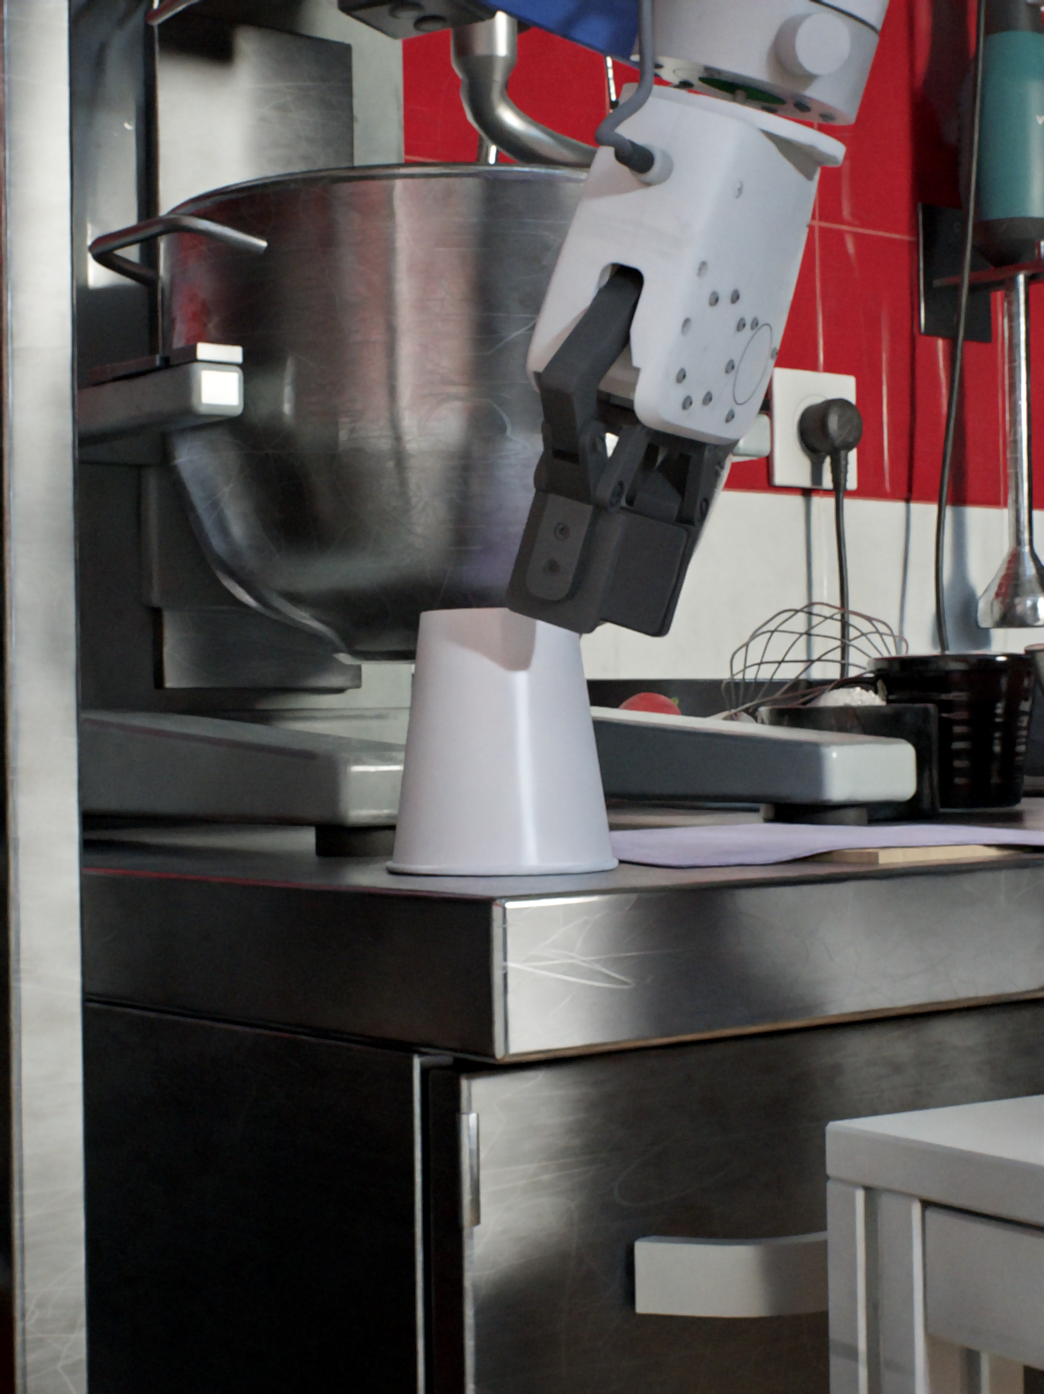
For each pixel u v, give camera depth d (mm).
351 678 1295
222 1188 844
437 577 1039
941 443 1890
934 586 1832
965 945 852
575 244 773
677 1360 792
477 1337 742
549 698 831
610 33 809
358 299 1015
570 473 774
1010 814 1266
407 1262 760
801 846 880
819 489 1807
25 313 728
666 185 762
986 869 860
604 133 722
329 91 1294
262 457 1038
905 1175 685
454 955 741
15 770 724
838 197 1826
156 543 1205
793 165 793
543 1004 735
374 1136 774
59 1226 729
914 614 1868
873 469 1843
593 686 1642
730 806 1361
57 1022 730
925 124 1887
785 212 799
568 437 762
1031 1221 644
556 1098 763
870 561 1839
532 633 831
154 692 1235
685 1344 794
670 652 1712
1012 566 1837
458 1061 1566
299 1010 806
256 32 1266
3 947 725
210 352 1008
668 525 842
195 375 1005
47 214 734
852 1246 704
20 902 723
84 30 1218
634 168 747
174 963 868
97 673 1215
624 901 756
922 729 1219
